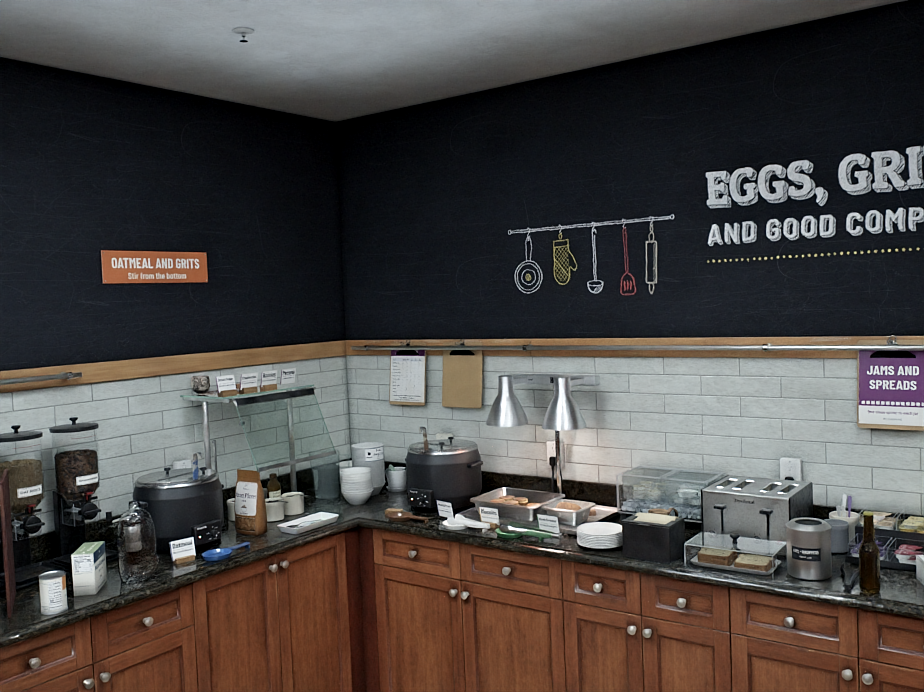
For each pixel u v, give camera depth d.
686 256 3.433
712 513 3.040
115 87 3.500
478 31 3.071
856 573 2.674
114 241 3.493
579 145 3.680
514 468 3.967
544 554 3.139
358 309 4.485
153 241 3.636
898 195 2.977
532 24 3.017
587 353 3.696
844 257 3.090
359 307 4.480
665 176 3.464
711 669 2.833
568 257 3.744
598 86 3.611
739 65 3.266
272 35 3.019
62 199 3.320
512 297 3.925
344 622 3.651
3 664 2.531
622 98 3.552
